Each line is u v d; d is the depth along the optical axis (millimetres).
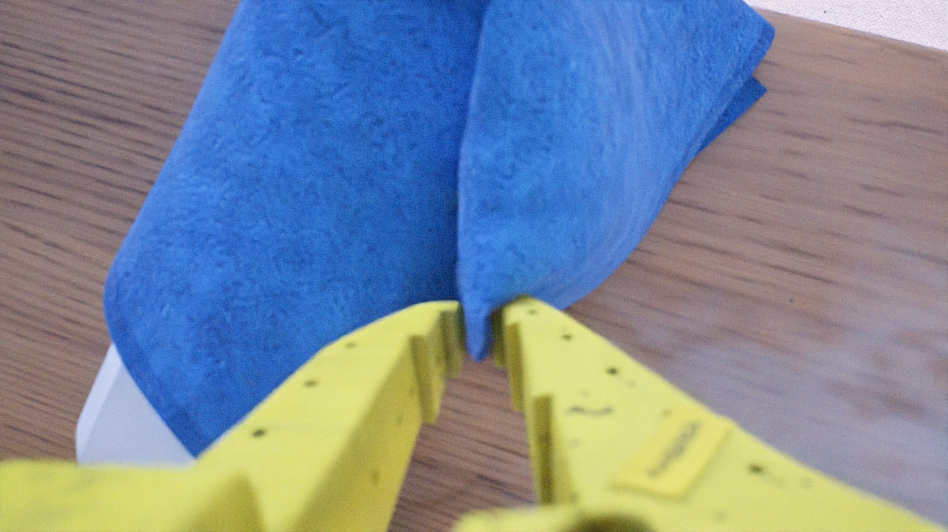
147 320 100
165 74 178
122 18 178
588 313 166
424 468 179
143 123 181
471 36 88
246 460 53
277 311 96
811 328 158
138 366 101
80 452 110
